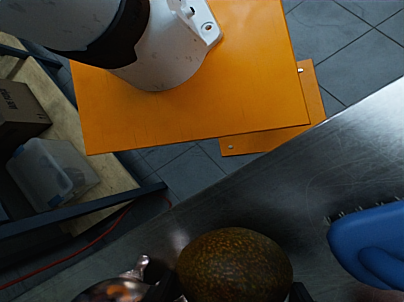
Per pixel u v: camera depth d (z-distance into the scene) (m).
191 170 1.237
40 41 0.213
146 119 0.373
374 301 0.181
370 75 0.948
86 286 0.287
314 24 1.018
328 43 1.000
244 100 0.317
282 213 0.204
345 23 0.976
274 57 0.302
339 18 0.984
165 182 1.294
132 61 0.271
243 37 0.316
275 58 0.301
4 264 0.994
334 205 0.190
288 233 0.203
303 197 0.198
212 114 0.333
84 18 0.198
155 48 0.273
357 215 0.158
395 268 0.121
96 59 0.249
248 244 0.162
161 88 0.353
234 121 0.322
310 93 1.015
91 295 0.198
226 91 0.325
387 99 0.176
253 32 0.311
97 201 0.895
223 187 0.223
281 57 0.299
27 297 0.327
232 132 0.323
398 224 0.146
